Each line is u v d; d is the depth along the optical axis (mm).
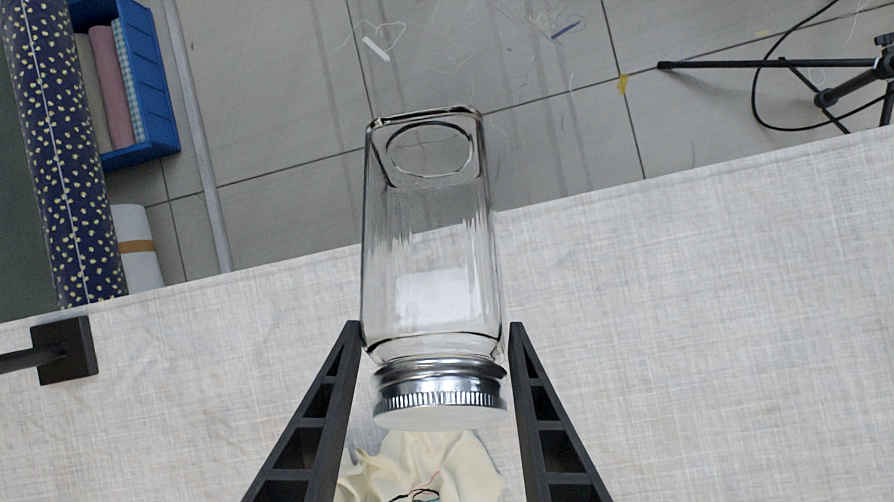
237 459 530
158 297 543
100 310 554
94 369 548
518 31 1353
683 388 462
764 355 452
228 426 532
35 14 1140
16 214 1371
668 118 1298
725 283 456
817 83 1244
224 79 1484
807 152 445
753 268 452
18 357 497
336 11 1430
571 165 1334
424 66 1393
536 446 137
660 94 1300
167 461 543
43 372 552
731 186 455
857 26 1230
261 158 1468
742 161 453
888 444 437
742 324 454
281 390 522
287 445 138
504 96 1360
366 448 509
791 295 448
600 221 472
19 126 1438
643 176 1309
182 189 1507
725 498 457
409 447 499
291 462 141
